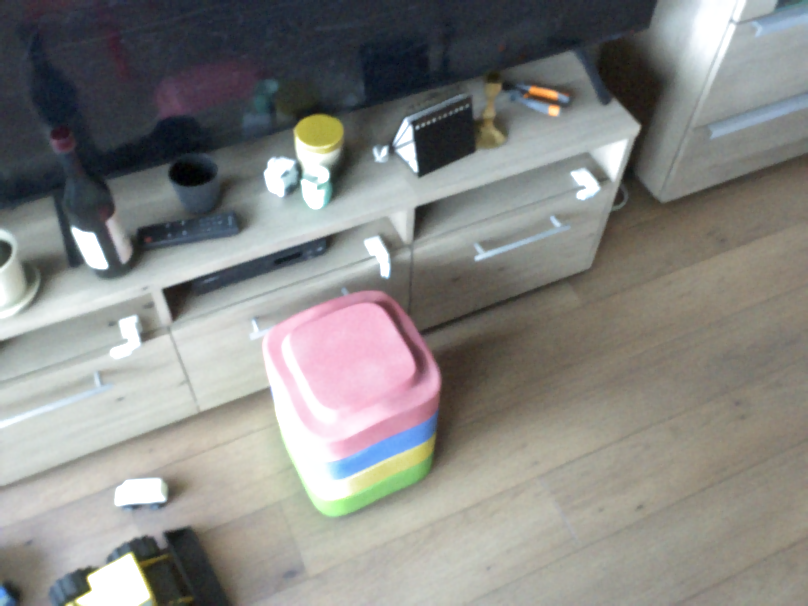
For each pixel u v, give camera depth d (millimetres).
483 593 1581
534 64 1775
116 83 1299
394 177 1554
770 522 1687
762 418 1834
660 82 2027
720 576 1616
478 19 1527
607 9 1657
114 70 1280
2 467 1604
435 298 1831
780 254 2131
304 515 1665
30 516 1645
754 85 1947
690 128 1982
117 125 1359
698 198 2245
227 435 1767
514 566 1615
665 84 2012
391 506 1682
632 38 2071
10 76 1214
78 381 1506
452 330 1953
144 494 1624
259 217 1481
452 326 1960
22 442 1572
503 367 1894
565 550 1637
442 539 1643
